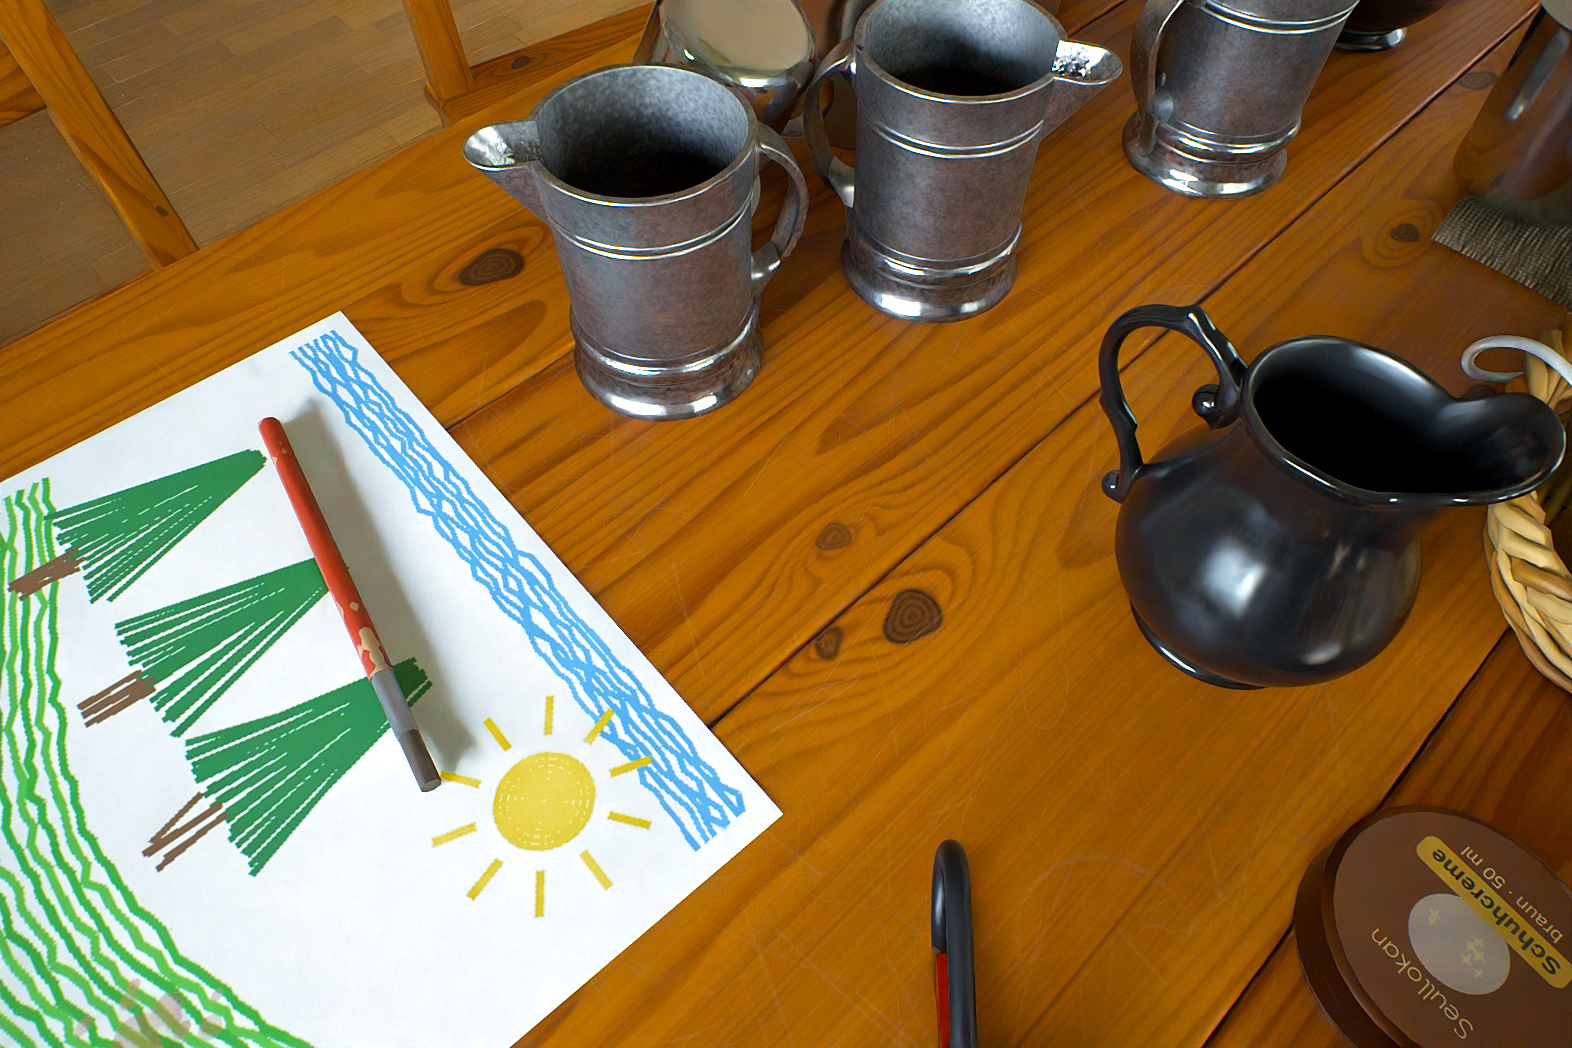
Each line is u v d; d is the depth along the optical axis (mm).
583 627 366
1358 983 279
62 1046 291
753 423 420
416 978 301
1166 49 472
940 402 427
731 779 335
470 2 1960
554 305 457
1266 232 487
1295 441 354
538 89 549
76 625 366
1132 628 367
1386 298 462
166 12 1936
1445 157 519
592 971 302
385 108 1771
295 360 438
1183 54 462
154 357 439
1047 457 411
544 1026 294
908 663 359
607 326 386
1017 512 396
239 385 430
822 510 396
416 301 459
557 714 348
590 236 348
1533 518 325
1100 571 381
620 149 397
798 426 419
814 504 397
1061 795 333
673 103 384
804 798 332
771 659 360
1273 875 319
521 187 350
